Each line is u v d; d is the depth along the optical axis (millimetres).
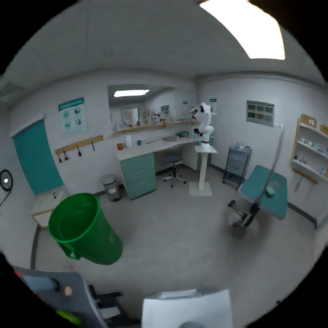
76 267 567
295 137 717
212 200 1705
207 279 573
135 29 416
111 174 1985
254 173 968
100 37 386
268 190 611
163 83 1842
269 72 659
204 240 1061
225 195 1759
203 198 1785
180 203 1743
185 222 1377
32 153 879
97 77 1171
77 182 1619
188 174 2580
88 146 1565
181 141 2012
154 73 1651
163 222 1412
